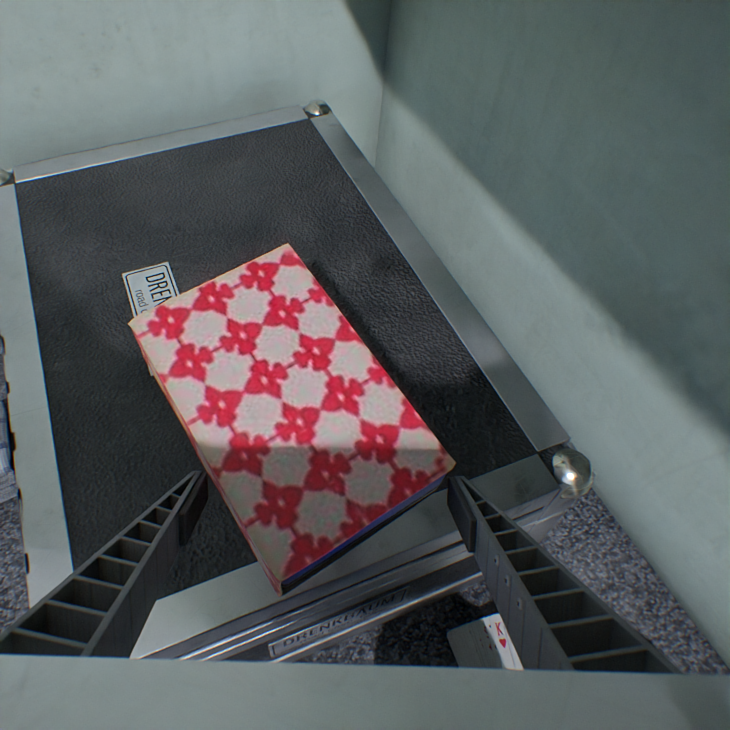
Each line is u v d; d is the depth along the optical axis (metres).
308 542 0.176
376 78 0.556
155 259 0.398
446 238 0.546
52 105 0.458
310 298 0.216
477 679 0.074
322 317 0.212
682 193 0.311
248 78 0.506
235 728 0.066
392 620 0.398
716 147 0.287
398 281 0.386
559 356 0.448
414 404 0.331
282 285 0.218
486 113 0.437
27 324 0.363
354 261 0.397
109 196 0.436
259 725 0.066
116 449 0.314
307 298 0.216
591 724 0.067
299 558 0.174
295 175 0.451
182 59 0.472
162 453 0.313
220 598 0.269
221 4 0.454
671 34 0.290
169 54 0.465
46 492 0.299
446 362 0.348
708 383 0.334
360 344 0.208
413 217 0.591
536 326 0.463
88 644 0.110
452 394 0.335
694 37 0.280
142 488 0.301
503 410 0.329
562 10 0.345
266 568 0.185
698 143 0.295
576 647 0.119
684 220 0.315
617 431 0.415
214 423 0.193
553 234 0.412
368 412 0.196
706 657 0.385
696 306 0.325
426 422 0.324
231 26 0.469
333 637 0.370
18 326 0.362
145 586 0.140
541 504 0.311
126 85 0.470
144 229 0.415
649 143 0.320
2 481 0.442
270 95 0.526
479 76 0.432
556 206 0.401
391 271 0.391
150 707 0.069
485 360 0.348
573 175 0.378
